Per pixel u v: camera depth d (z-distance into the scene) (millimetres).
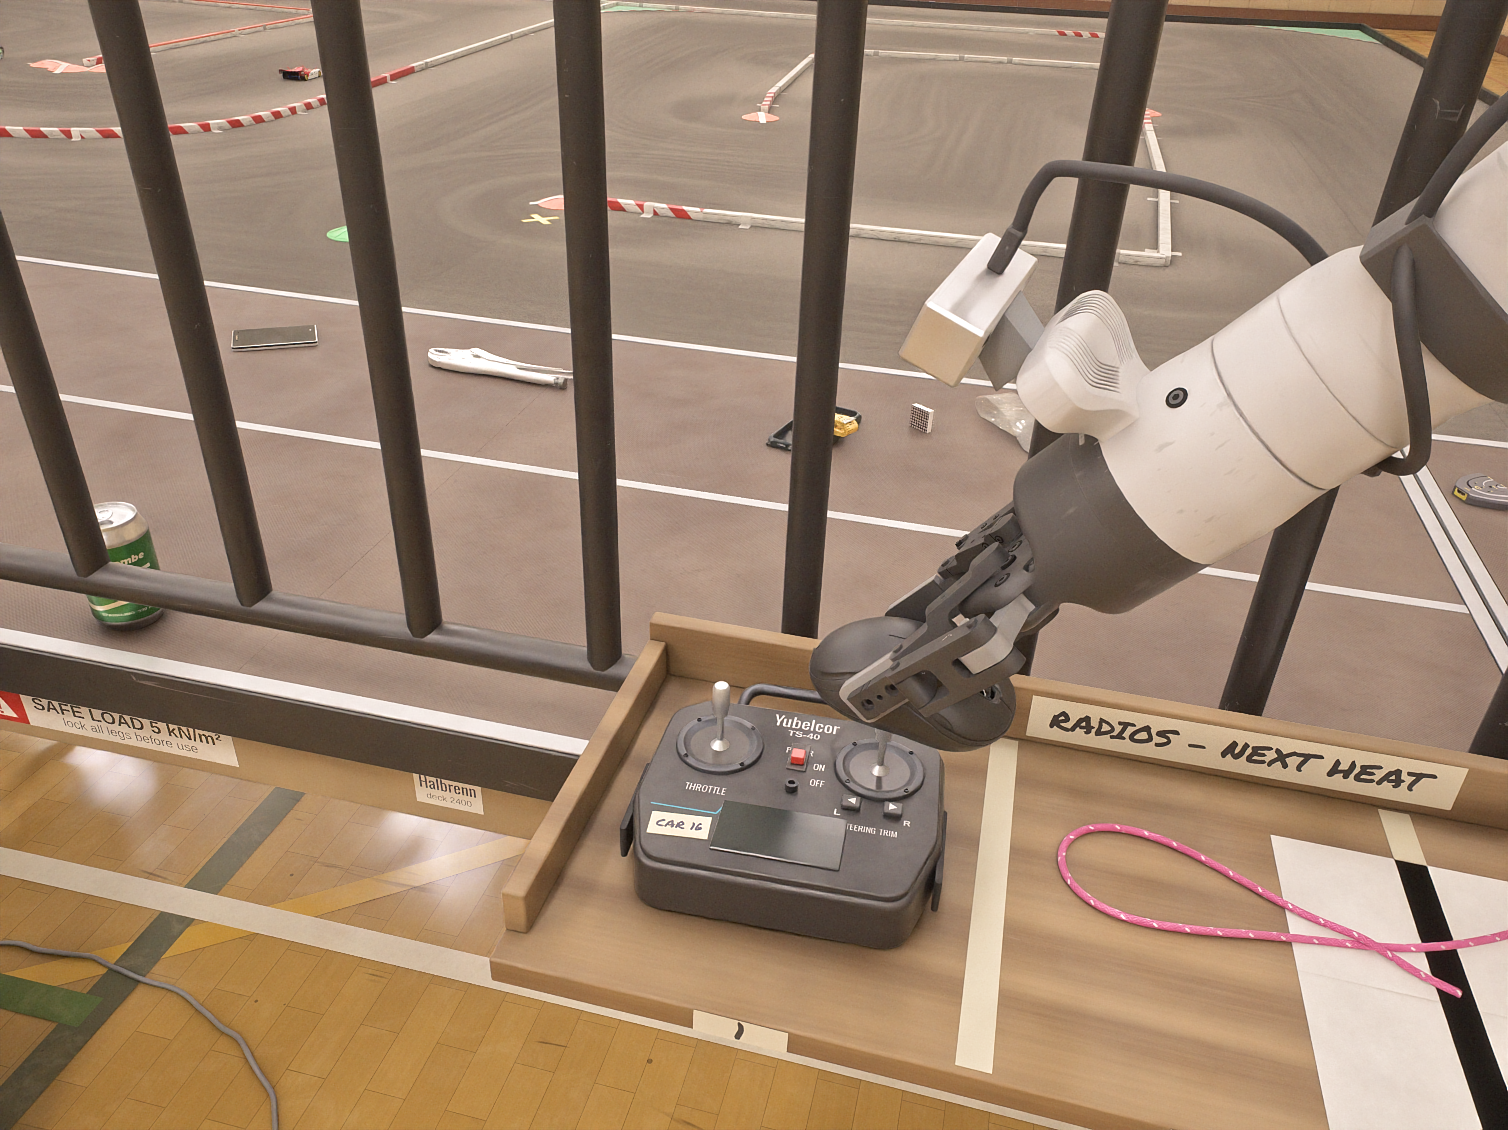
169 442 1484
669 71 9472
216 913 1840
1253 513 410
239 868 1921
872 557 1301
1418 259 344
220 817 2021
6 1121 1540
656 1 14133
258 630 1136
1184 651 1163
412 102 7835
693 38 11308
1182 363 420
